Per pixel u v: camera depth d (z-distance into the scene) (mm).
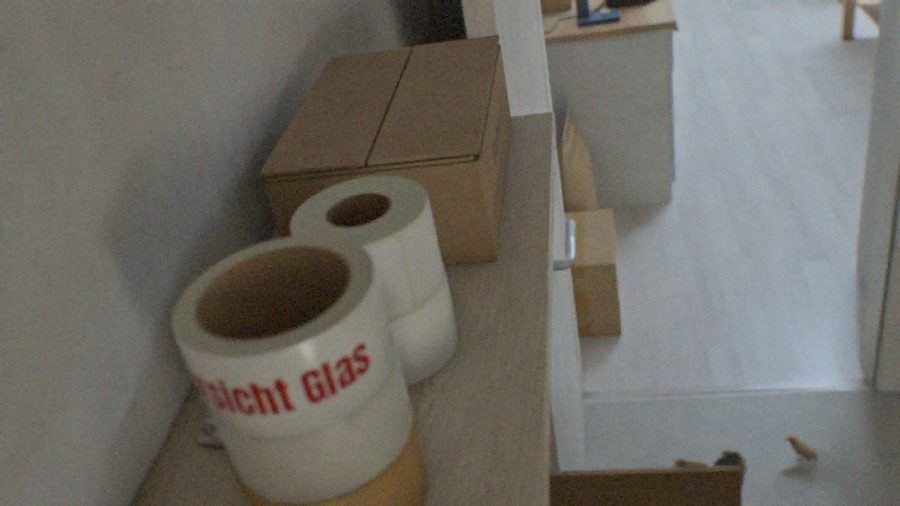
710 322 2918
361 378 415
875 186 2703
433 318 568
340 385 406
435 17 1716
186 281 629
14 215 453
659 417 2596
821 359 2675
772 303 2941
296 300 478
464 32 2086
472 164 641
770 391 2602
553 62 3335
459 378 577
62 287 487
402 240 526
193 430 582
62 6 508
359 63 842
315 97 785
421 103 727
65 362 484
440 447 526
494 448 518
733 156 3829
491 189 687
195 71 670
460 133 663
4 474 430
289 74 875
